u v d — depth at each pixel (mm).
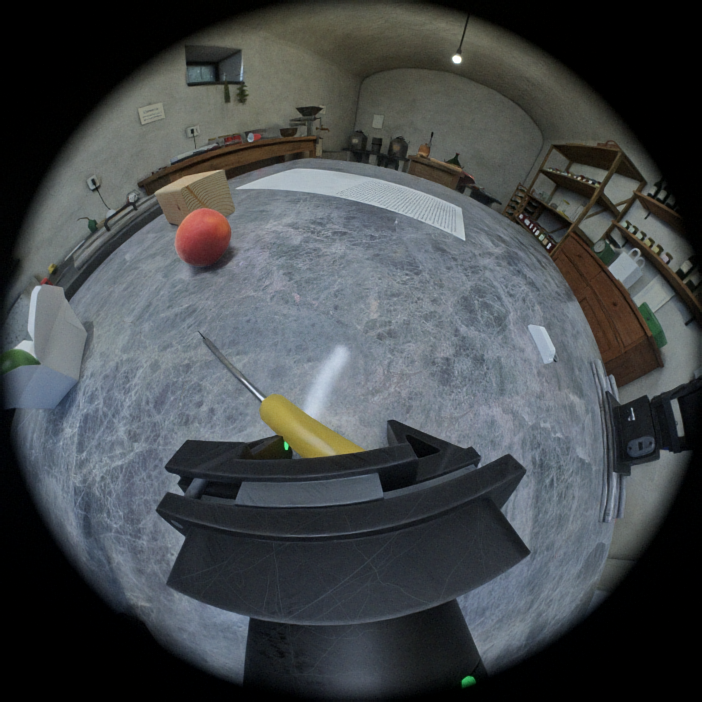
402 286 189
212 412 108
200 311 147
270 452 72
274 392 123
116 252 207
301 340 145
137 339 122
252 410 114
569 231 778
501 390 142
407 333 159
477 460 62
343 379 133
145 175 481
